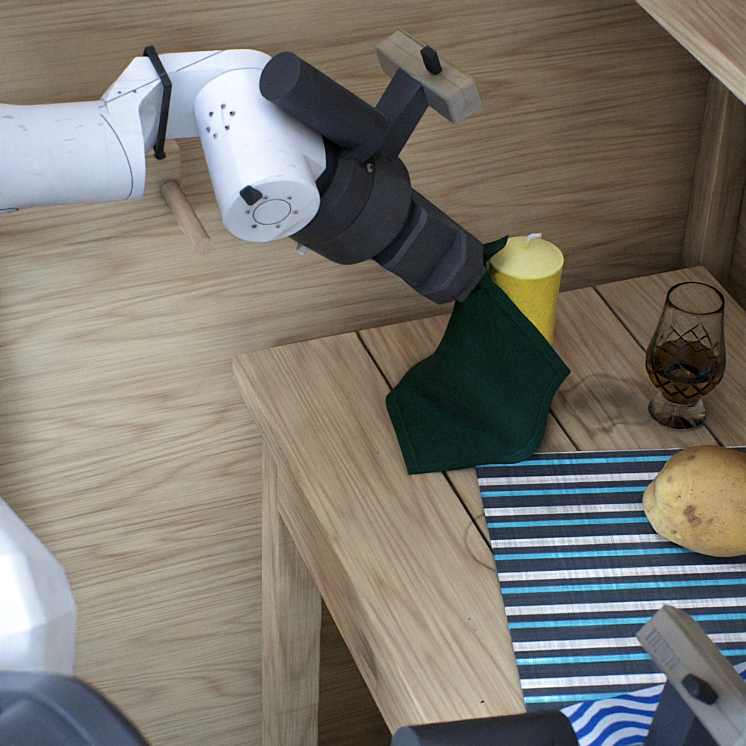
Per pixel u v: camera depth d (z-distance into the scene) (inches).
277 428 60.84
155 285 63.34
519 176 66.10
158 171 58.36
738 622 54.38
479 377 58.79
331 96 49.45
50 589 30.42
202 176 61.54
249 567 72.31
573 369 63.85
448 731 39.09
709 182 67.84
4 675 27.88
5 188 47.76
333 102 49.53
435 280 54.55
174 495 68.92
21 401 64.13
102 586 70.22
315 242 52.39
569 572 55.80
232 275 64.21
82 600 70.27
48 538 67.99
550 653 53.16
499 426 59.47
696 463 55.28
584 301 67.03
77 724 25.25
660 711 39.26
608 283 67.99
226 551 71.41
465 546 56.71
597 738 50.57
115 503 68.15
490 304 58.77
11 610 29.03
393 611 54.43
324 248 52.74
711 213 68.41
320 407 61.77
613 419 61.78
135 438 66.77
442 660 52.96
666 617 39.42
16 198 48.14
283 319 66.05
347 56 60.87
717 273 70.22
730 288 70.62
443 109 51.97
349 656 77.15
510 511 57.86
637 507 58.20
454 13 61.36
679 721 38.71
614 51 64.46
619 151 67.03
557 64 63.94
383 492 58.54
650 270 70.81
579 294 67.36
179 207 57.48
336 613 60.16
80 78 57.98
